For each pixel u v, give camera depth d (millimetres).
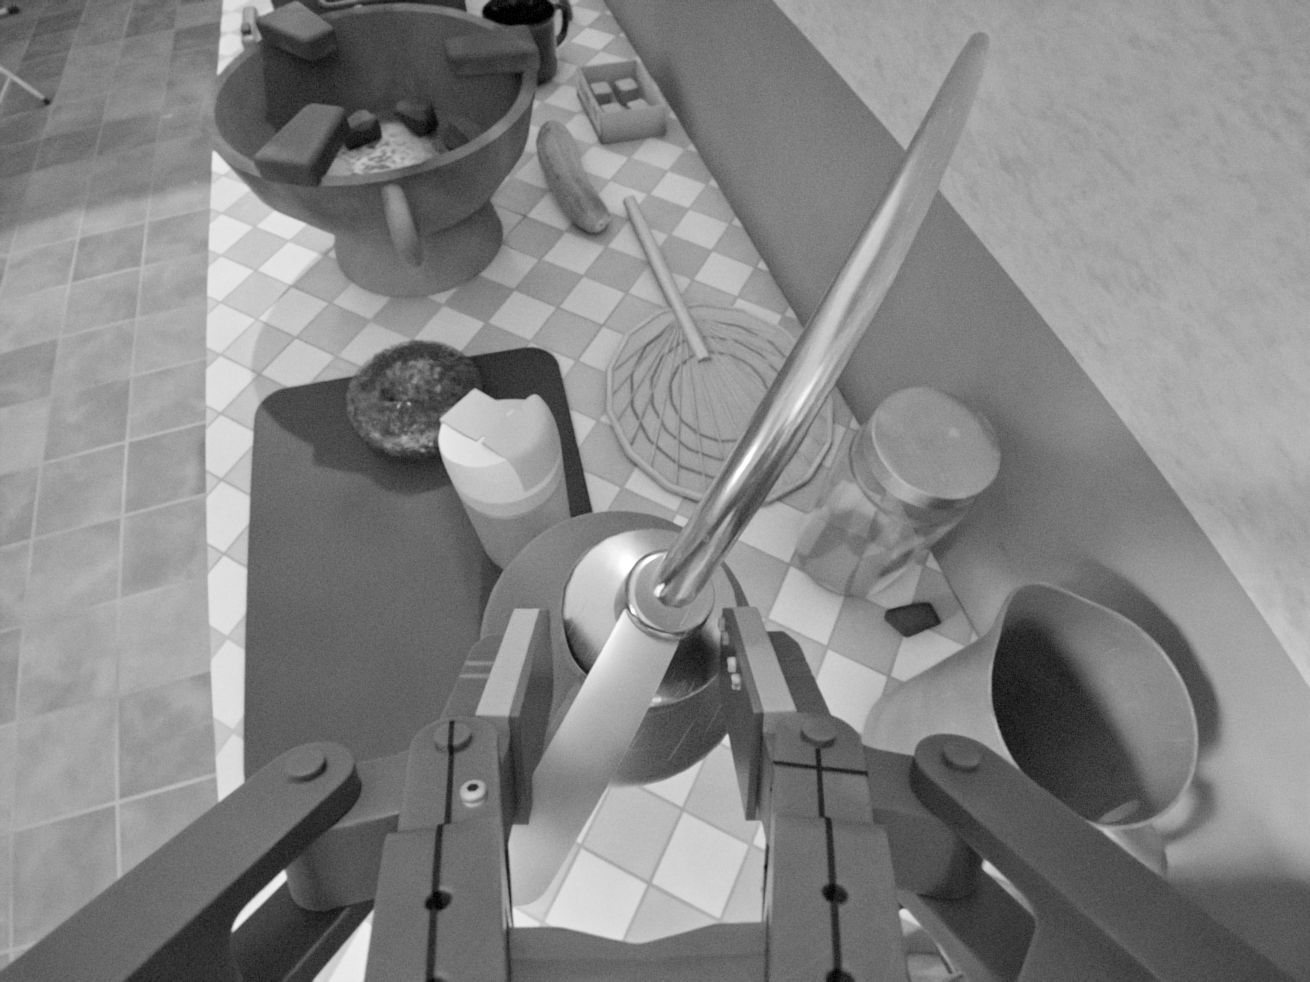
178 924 60
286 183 453
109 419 1437
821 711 103
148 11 2345
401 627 471
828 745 88
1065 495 376
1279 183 225
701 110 722
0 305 1589
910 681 406
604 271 657
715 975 58
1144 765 301
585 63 846
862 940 55
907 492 360
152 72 2128
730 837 418
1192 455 292
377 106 625
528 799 103
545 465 376
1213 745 315
